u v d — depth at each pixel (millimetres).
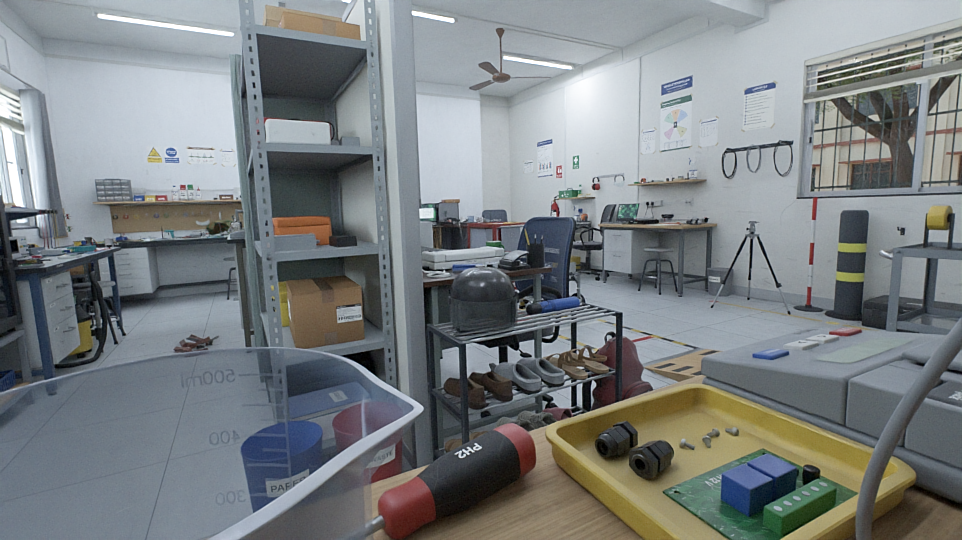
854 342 354
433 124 7111
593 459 281
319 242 1710
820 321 3563
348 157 1941
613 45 5637
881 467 120
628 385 1902
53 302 2612
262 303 2331
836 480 253
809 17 3886
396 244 1667
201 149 5629
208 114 5631
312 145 1546
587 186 6515
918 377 112
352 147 1612
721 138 4676
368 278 2086
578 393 2354
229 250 5887
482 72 6591
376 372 2106
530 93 7539
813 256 3888
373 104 1631
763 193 4352
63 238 4892
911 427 243
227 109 5726
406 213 1555
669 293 4834
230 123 5756
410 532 221
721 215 4749
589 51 5831
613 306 4310
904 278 3478
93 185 5153
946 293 3277
